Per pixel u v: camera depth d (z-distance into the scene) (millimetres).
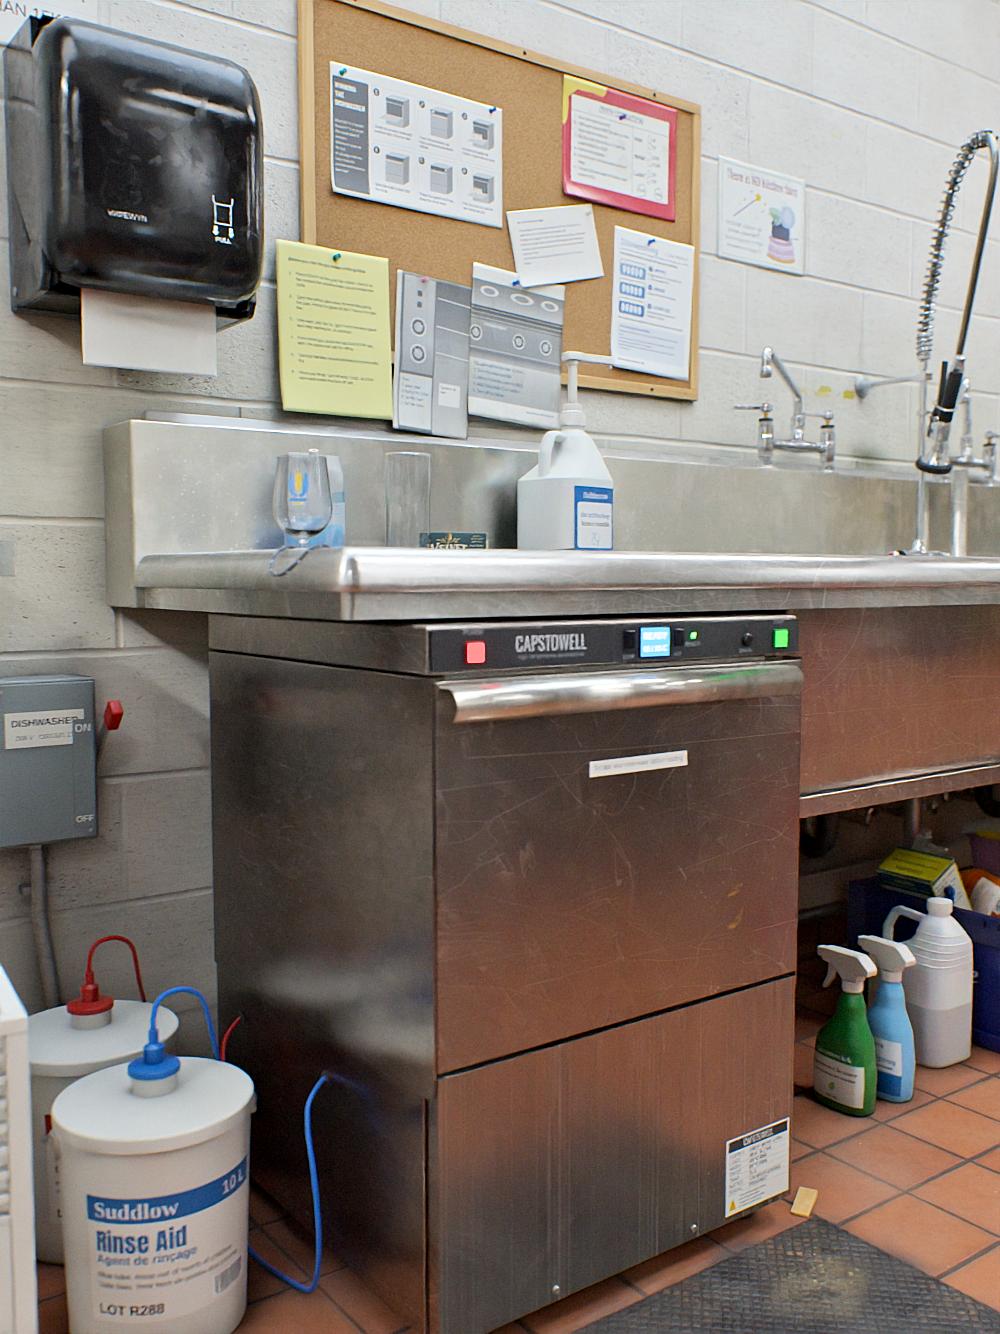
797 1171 1853
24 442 1785
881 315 2947
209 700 1788
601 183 2389
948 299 3103
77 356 1822
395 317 2132
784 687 1580
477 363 2234
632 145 2430
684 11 2506
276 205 1997
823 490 2660
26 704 1722
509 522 2158
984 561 1983
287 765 1588
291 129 2005
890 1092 2092
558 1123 1440
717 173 2590
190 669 1958
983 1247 1643
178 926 1972
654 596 1556
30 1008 1840
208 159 1683
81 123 1581
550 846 1406
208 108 1677
